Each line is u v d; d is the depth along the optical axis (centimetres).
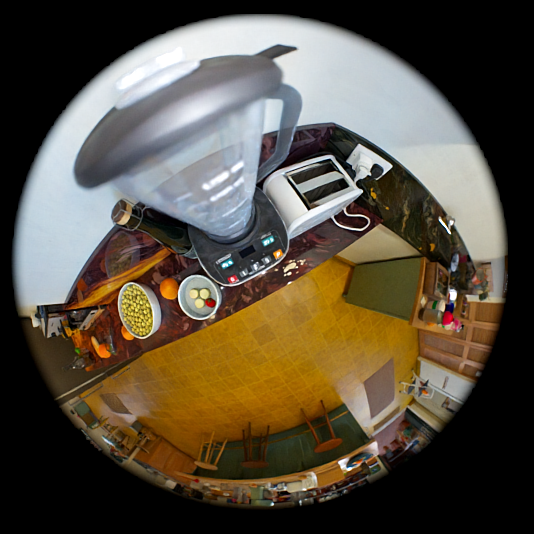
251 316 132.7
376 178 28.3
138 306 40.6
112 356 41.5
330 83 11.1
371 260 101.8
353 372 125.2
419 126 8.9
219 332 131.2
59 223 8.0
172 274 45.5
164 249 40.7
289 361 128.3
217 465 60.1
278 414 120.3
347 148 27.2
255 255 31.9
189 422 116.1
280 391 124.5
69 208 8.6
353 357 127.4
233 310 44.6
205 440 111.0
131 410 111.4
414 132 11.3
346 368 126.1
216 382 125.5
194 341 130.1
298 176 31.4
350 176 31.9
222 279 32.0
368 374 124.0
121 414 105.8
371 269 100.2
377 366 124.7
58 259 11.0
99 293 32.1
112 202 16.0
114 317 43.7
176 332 43.7
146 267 42.9
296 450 74.3
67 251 12.7
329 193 37.9
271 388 125.0
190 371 126.4
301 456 62.2
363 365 125.8
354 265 132.2
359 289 108.7
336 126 22.3
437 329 44.5
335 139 26.3
